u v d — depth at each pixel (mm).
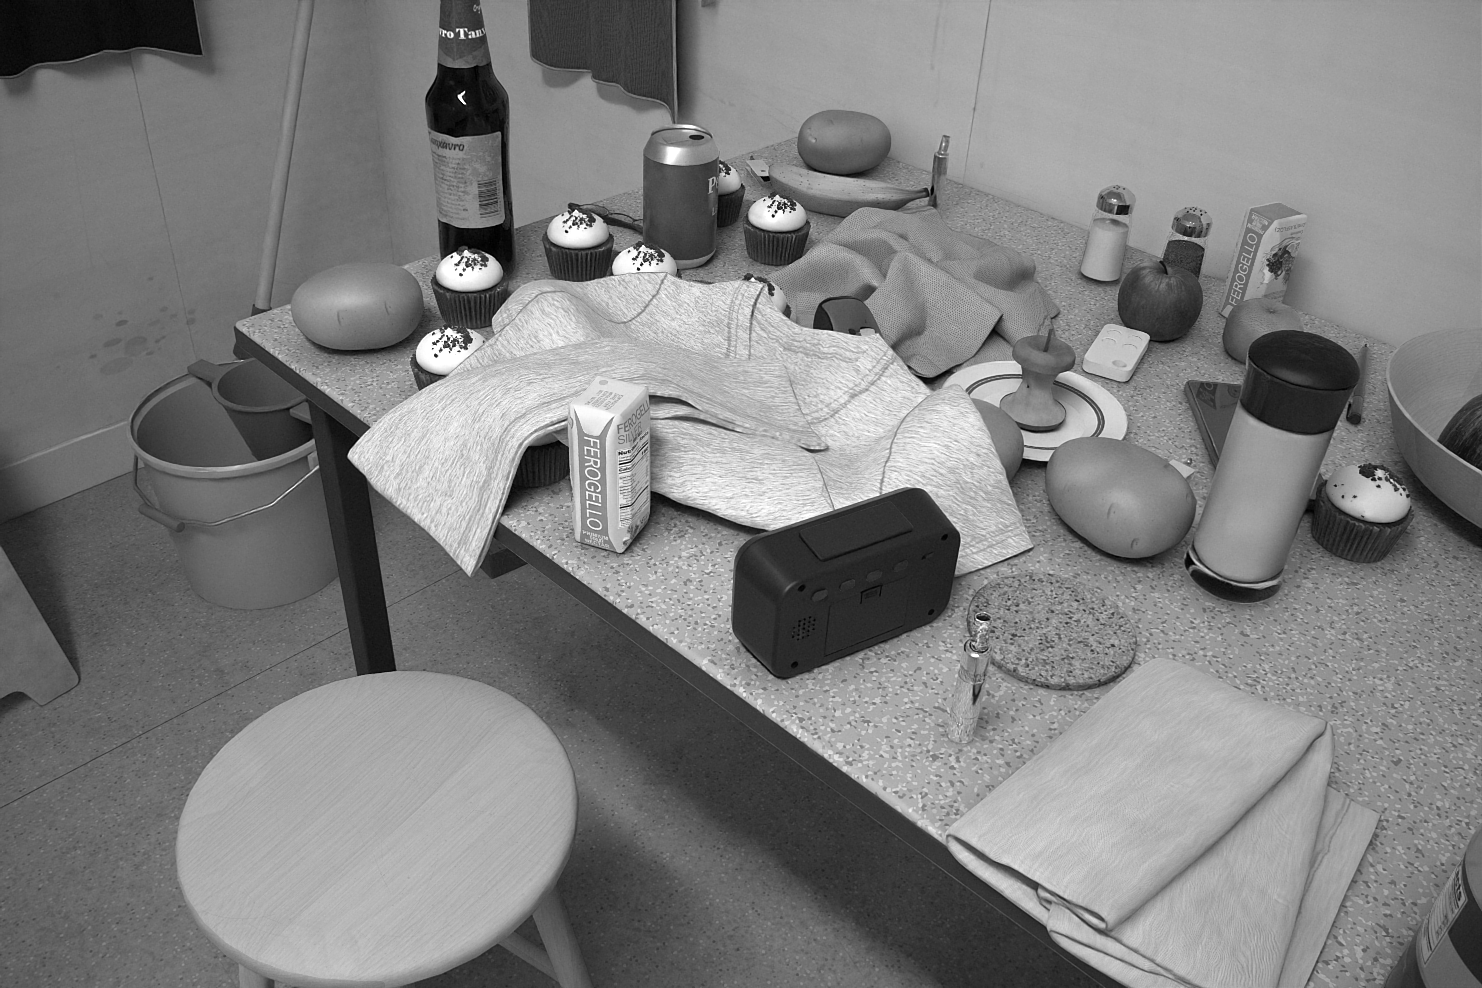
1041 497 856
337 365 957
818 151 1288
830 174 1328
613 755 1625
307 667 1729
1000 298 1023
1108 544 783
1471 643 749
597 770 1603
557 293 940
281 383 1867
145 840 1474
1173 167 1168
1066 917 559
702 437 821
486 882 910
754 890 1463
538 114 1824
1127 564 799
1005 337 1015
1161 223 1199
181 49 1816
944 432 798
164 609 1811
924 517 707
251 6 1900
